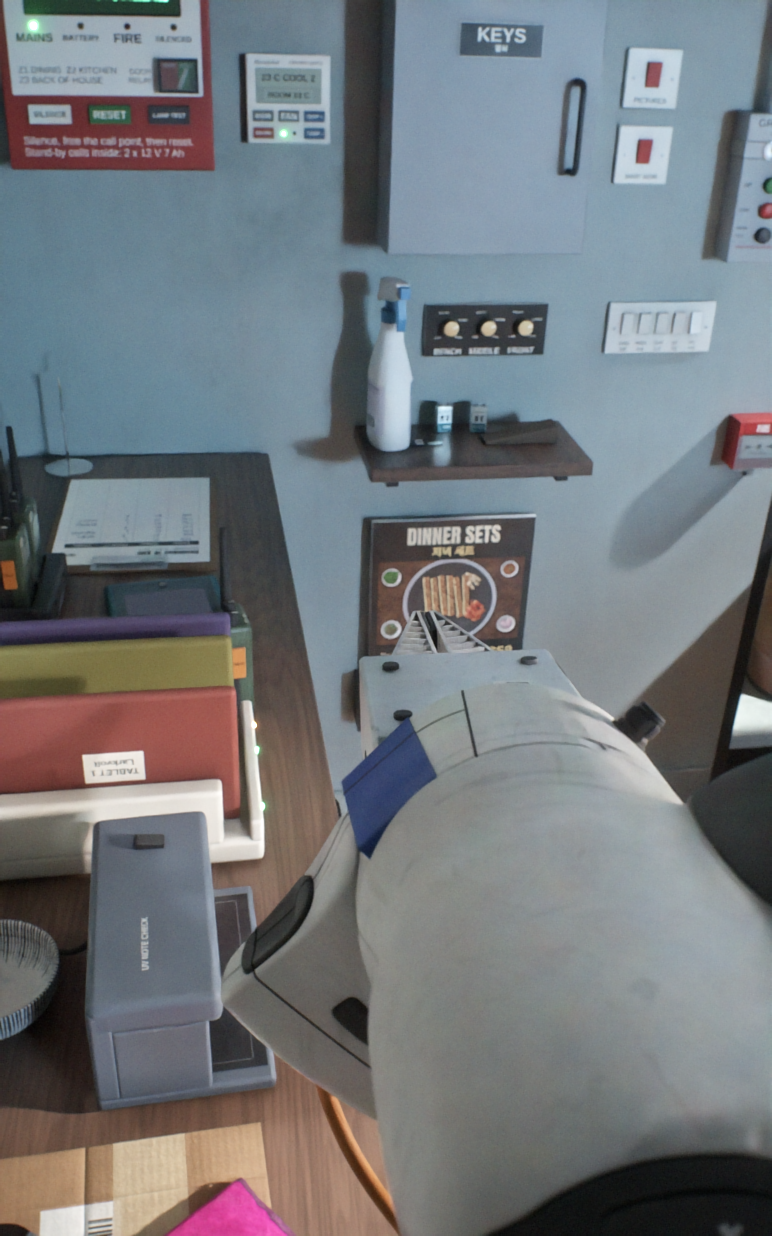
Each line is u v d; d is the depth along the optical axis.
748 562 2.214
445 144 1.643
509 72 1.608
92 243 1.742
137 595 1.449
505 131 1.647
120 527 1.647
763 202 1.813
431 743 0.289
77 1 1.510
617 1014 0.175
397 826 0.267
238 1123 0.809
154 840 0.901
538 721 0.284
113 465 1.861
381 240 1.752
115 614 1.407
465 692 0.310
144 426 1.896
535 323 1.901
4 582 1.339
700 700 2.366
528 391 1.969
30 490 1.762
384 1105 0.205
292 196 1.753
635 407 2.015
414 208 1.681
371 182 1.760
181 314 1.815
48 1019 0.884
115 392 1.860
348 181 1.754
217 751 1.004
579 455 1.857
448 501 2.049
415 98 1.607
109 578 1.519
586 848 0.218
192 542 1.612
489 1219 0.164
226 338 1.844
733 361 2.000
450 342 1.895
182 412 1.894
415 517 2.055
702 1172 0.153
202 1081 0.812
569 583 2.175
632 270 1.892
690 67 1.746
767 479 2.129
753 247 1.847
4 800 0.977
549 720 0.285
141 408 1.880
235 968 0.319
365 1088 0.318
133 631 1.081
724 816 0.227
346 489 2.007
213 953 0.807
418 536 2.040
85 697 0.961
